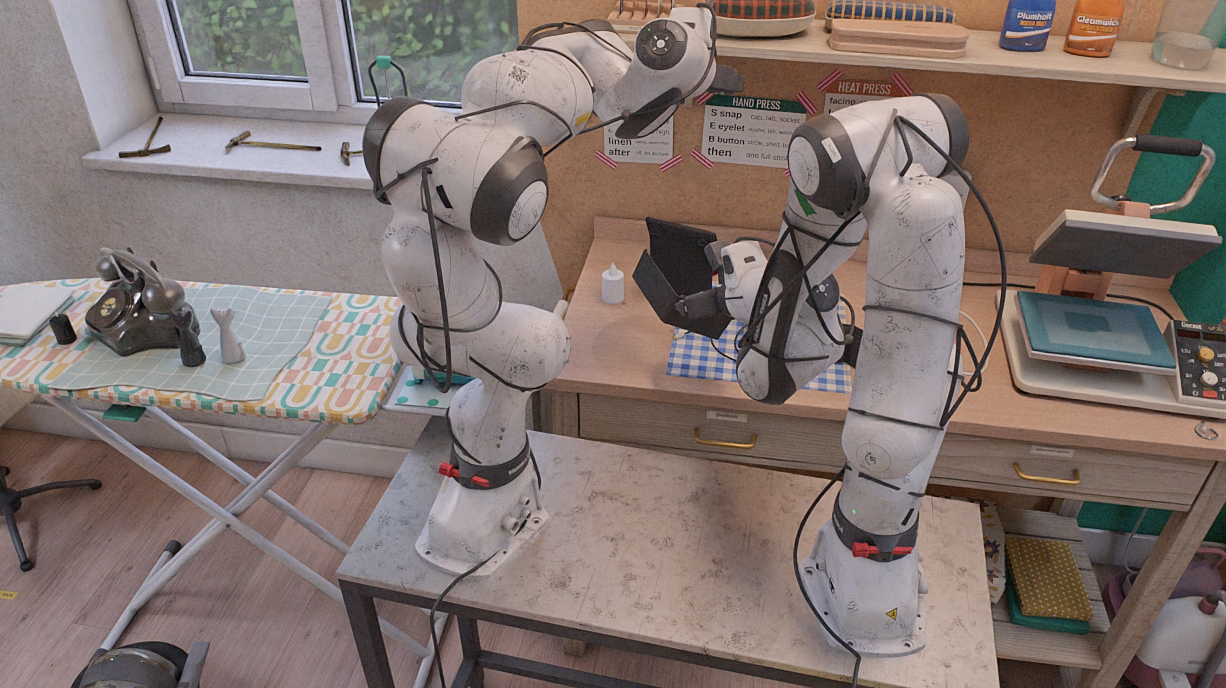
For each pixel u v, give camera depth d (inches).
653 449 69.41
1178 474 62.82
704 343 69.03
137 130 89.77
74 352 66.13
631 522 56.51
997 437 62.36
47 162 87.50
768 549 54.83
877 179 39.44
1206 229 57.27
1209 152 54.74
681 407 66.34
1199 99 67.20
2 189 90.37
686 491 58.75
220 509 76.52
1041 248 62.84
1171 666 79.54
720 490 58.85
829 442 66.10
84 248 93.28
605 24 49.87
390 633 83.46
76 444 109.96
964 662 48.43
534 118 38.81
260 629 88.62
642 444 69.31
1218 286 75.90
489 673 85.04
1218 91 59.15
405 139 37.31
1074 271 67.78
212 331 68.38
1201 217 72.60
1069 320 64.80
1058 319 64.89
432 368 48.30
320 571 94.63
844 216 40.84
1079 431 61.23
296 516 82.20
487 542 52.81
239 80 90.19
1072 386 63.34
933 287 39.71
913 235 38.74
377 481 105.54
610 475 59.88
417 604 53.12
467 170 36.53
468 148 36.82
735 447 65.79
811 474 95.93
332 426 69.82
